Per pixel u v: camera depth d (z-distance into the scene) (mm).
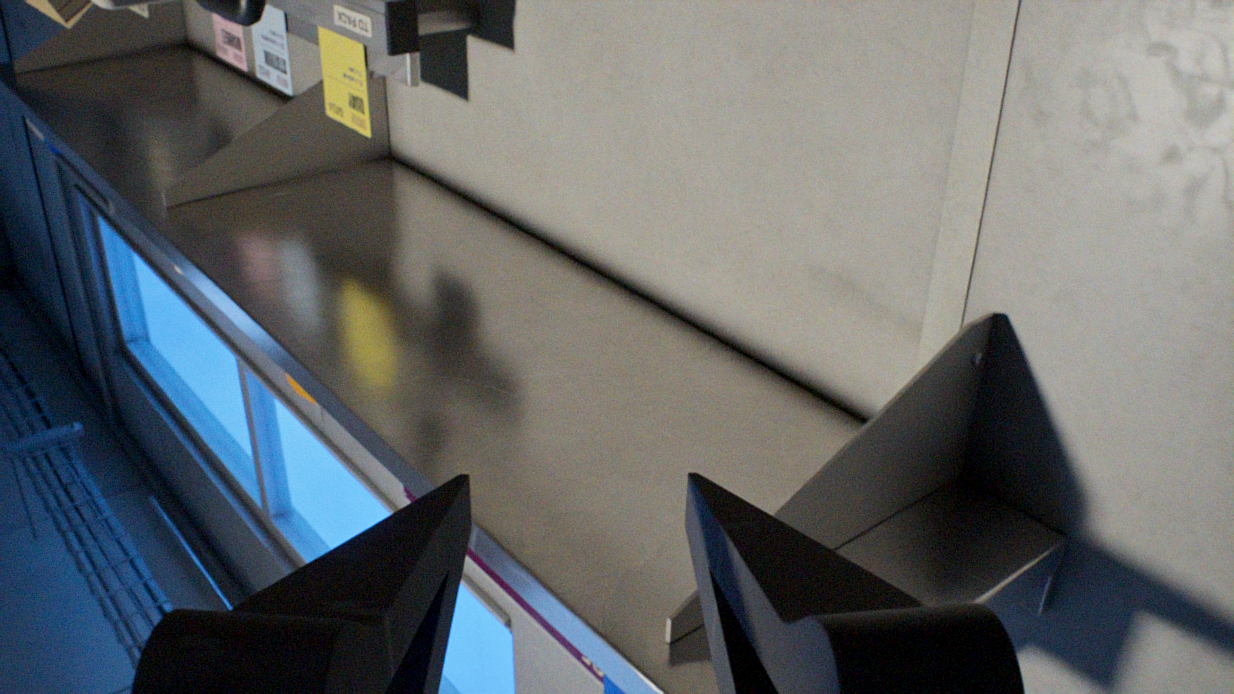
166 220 1254
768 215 938
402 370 974
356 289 1109
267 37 1326
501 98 1204
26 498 3256
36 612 2835
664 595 730
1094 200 697
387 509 1826
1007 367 792
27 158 3556
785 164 904
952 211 786
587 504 813
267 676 107
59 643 2741
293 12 1207
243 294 1095
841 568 144
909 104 789
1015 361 785
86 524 2711
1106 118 673
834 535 766
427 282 1127
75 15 733
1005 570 758
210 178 1307
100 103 1646
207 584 2713
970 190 768
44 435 2999
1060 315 744
